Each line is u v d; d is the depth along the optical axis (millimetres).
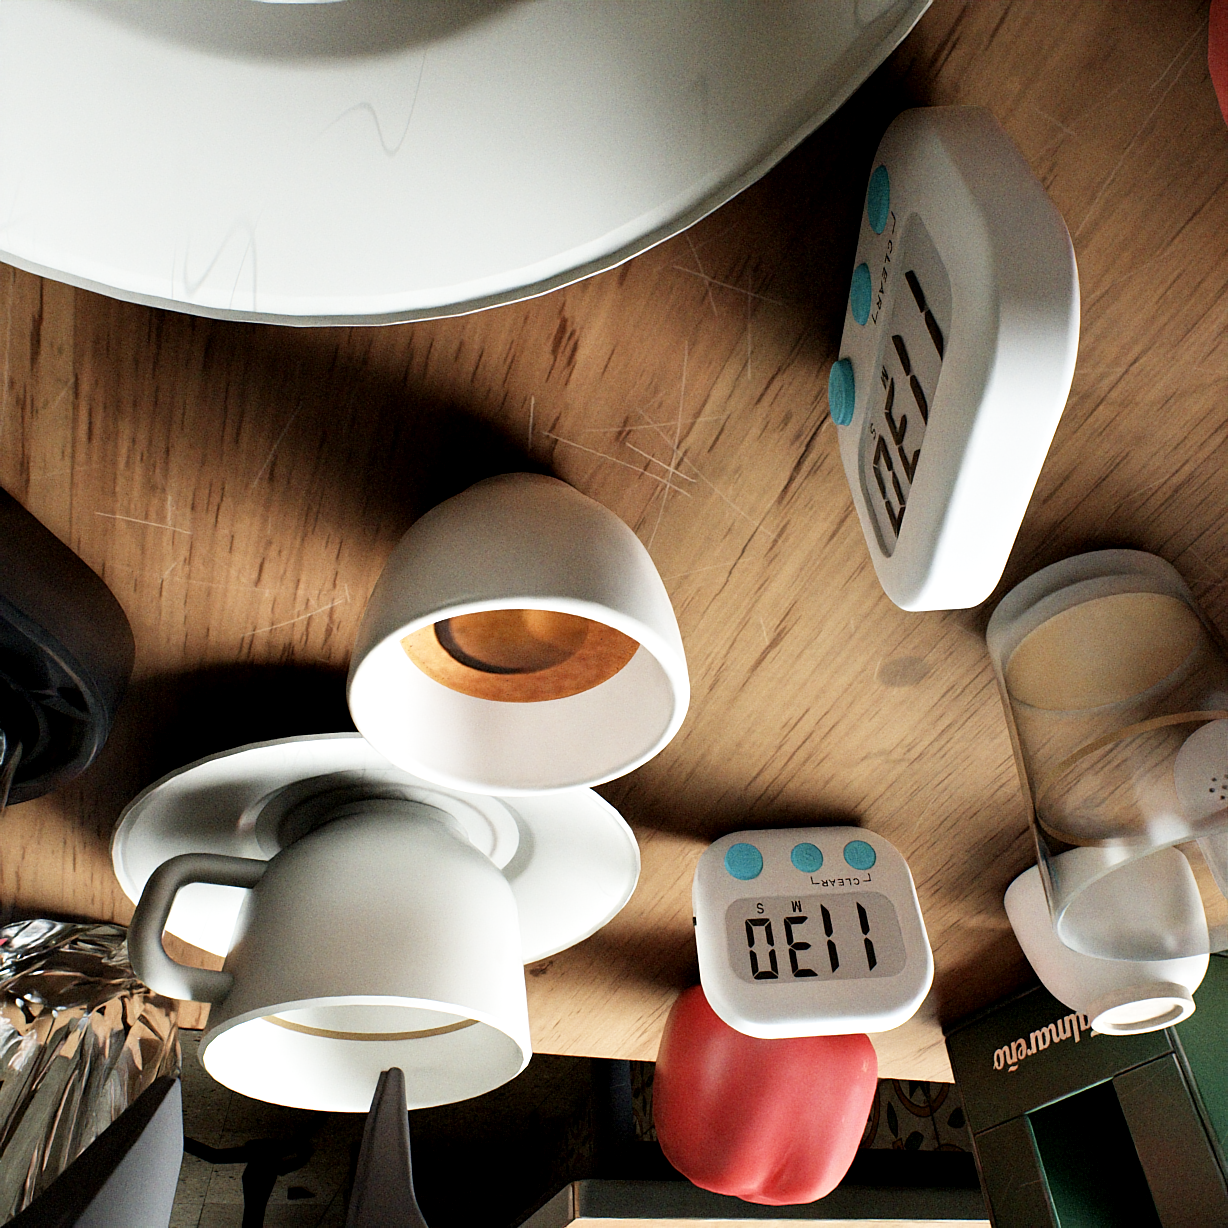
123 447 202
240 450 204
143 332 183
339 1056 302
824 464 217
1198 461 223
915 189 145
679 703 195
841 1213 777
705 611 249
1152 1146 375
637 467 214
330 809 296
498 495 191
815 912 309
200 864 264
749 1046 361
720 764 299
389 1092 142
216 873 266
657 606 187
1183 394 209
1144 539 240
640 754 208
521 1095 2842
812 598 248
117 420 197
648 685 209
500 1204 3145
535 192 152
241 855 306
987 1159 435
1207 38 158
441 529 186
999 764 309
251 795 279
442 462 210
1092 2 153
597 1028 448
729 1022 297
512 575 173
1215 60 136
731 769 302
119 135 145
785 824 328
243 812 287
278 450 205
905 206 150
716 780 306
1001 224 128
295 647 249
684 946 391
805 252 180
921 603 160
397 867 264
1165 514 234
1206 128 168
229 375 191
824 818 326
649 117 145
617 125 146
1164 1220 364
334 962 245
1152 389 208
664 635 184
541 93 145
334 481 212
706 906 309
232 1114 2805
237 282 156
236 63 143
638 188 150
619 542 191
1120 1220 456
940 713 287
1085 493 228
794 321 190
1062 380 129
